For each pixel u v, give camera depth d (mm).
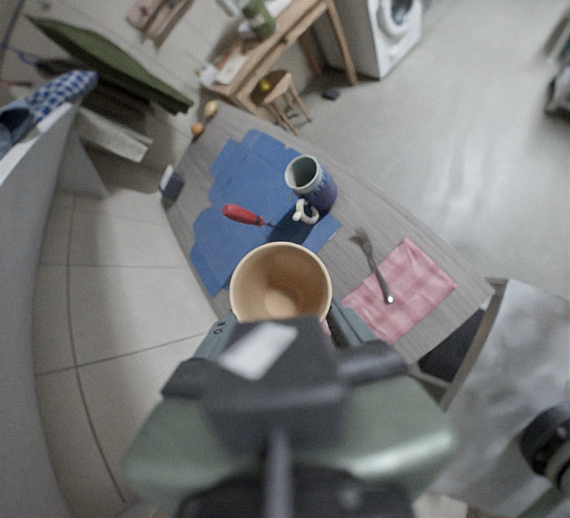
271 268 192
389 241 370
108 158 831
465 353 628
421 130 935
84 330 295
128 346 351
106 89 451
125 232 590
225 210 319
